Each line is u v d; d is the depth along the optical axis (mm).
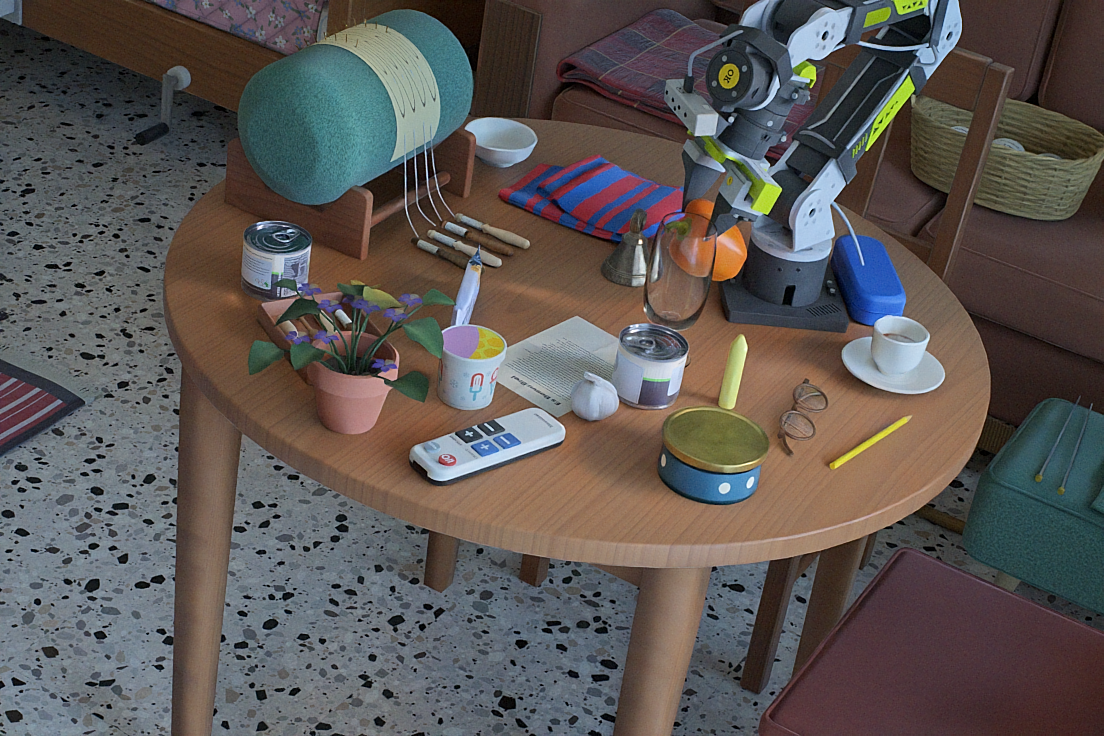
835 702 2212
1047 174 3312
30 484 3138
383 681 2860
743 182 2165
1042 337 3301
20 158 4047
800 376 2253
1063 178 3317
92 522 3078
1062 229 3379
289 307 2003
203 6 3821
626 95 3564
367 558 3096
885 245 2559
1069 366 3333
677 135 3527
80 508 3104
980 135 2886
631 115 3564
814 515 2025
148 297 3660
